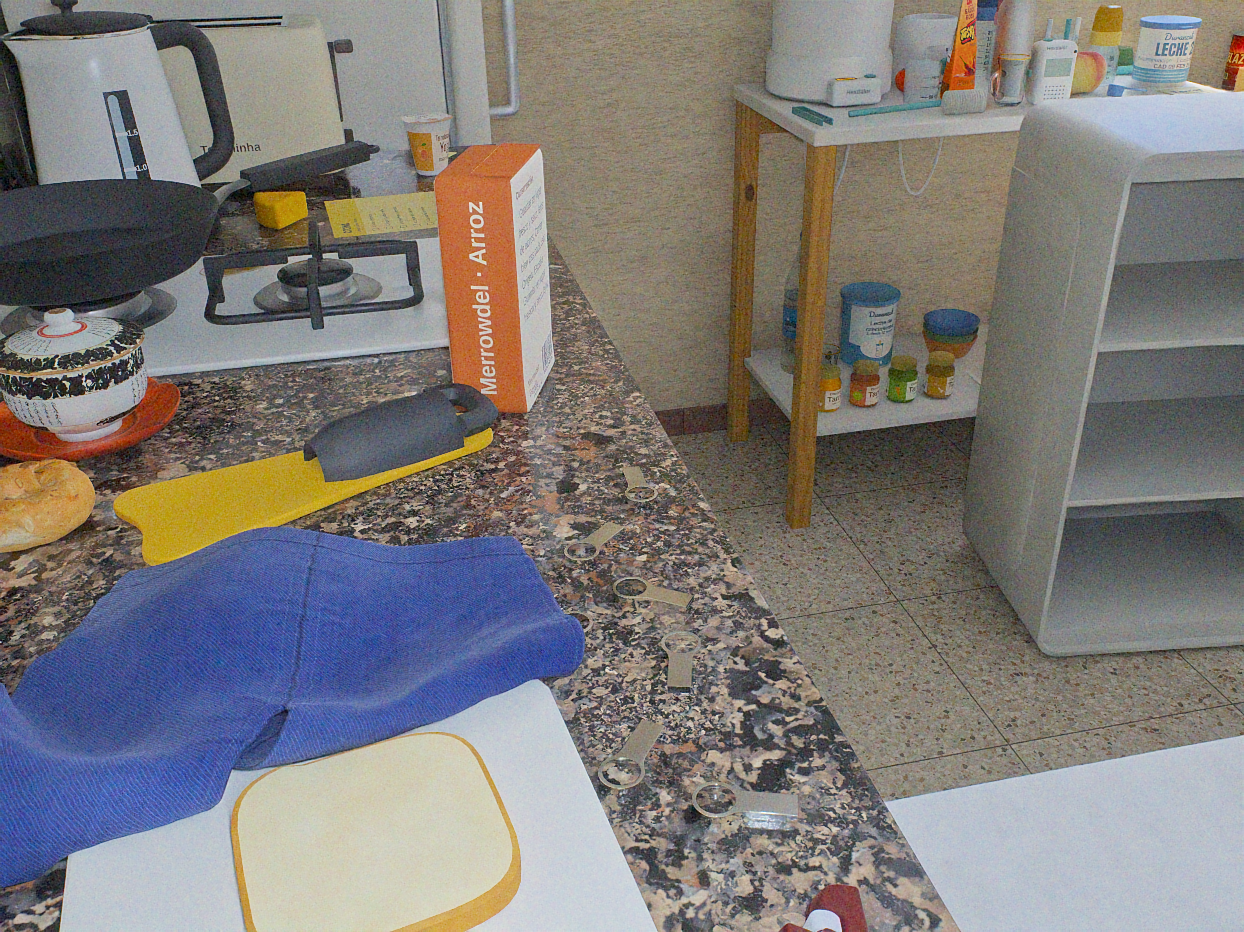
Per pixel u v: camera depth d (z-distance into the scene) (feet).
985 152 8.636
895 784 5.725
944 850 2.196
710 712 1.806
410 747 1.634
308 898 1.404
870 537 7.744
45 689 1.854
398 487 2.457
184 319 3.292
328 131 4.493
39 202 3.494
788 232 8.563
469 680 1.730
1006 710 6.196
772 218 8.482
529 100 7.690
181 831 1.557
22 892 1.523
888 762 5.860
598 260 8.318
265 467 2.497
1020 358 6.434
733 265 8.385
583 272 8.334
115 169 3.740
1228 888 2.112
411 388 2.906
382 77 5.105
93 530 2.323
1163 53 7.338
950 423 9.228
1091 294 5.602
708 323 8.755
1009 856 2.181
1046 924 2.046
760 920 1.459
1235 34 8.424
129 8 4.763
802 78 7.134
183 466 2.557
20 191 3.468
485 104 5.265
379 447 2.457
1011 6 7.036
